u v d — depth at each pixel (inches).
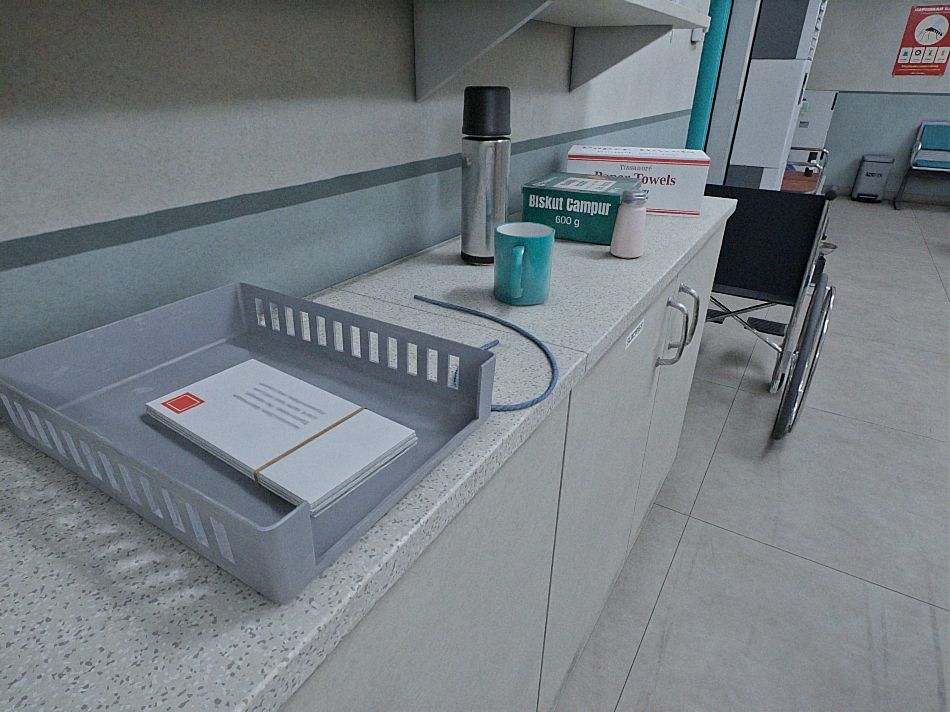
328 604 13.25
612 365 32.12
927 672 49.60
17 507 16.01
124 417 19.89
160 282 24.02
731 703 46.93
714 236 53.52
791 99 132.74
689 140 135.83
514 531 24.53
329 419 19.02
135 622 12.75
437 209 40.10
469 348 19.91
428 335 20.71
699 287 53.33
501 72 42.87
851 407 89.11
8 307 19.58
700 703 46.89
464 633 22.35
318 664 13.03
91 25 19.62
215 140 24.56
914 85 221.29
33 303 20.19
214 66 23.72
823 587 57.69
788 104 133.41
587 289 32.69
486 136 33.21
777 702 47.05
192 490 12.93
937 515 67.39
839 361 103.41
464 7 31.21
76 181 20.40
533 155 50.80
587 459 32.53
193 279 25.29
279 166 27.74
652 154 49.02
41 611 12.97
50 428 16.67
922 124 222.95
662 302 39.97
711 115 141.17
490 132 32.74
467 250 36.34
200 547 14.14
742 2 126.24
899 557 61.42
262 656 12.05
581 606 42.02
